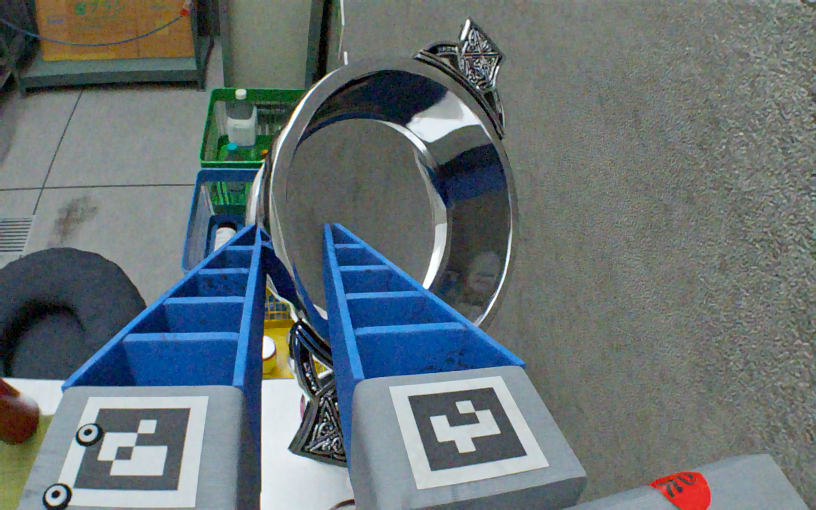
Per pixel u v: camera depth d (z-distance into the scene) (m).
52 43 1.474
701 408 0.118
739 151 0.105
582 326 0.178
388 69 0.122
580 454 0.176
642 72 0.139
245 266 0.107
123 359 0.068
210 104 1.334
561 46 0.185
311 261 0.145
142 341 0.068
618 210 0.156
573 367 0.184
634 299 0.149
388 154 0.162
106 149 1.440
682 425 0.125
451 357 0.085
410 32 0.427
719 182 0.113
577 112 0.178
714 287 0.116
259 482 0.071
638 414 0.144
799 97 0.086
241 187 1.428
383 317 0.093
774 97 0.093
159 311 0.079
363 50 0.708
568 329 0.188
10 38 1.458
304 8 1.282
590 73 0.167
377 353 0.081
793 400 0.089
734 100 0.105
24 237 1.199
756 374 0.101
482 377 0.069
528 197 0.220
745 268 0.105
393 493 0.050
